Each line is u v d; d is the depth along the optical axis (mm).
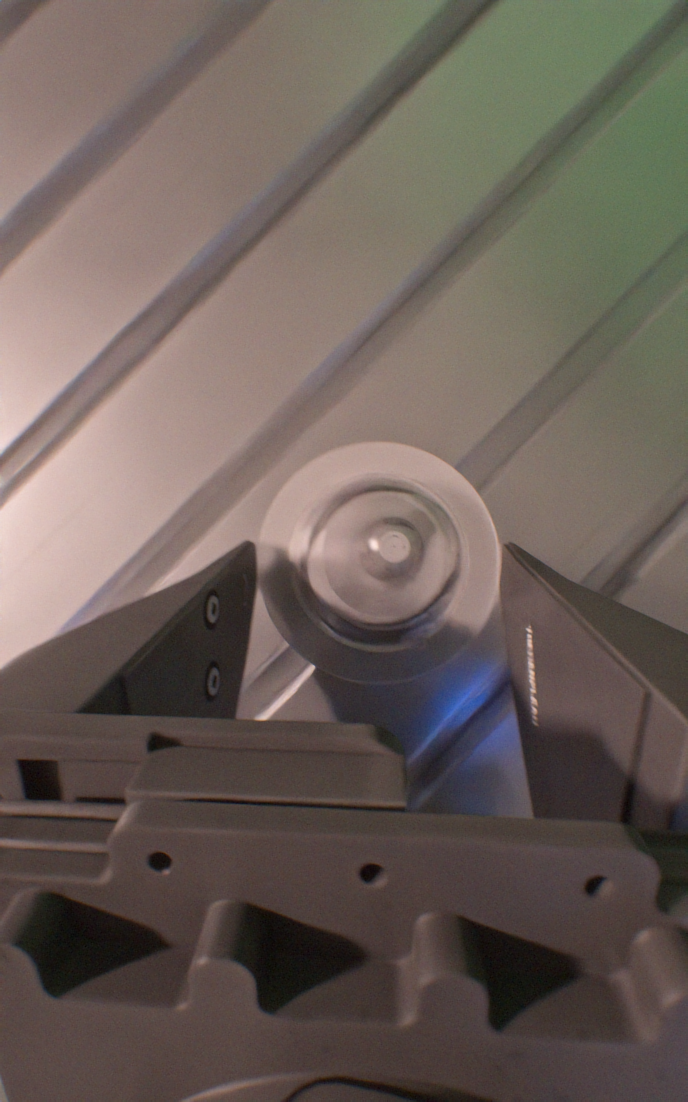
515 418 160
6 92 152
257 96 151
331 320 149
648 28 151
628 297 161
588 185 150
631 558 159
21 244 159
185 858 51
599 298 149
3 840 57
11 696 70
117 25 152
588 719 87
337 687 147
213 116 151
